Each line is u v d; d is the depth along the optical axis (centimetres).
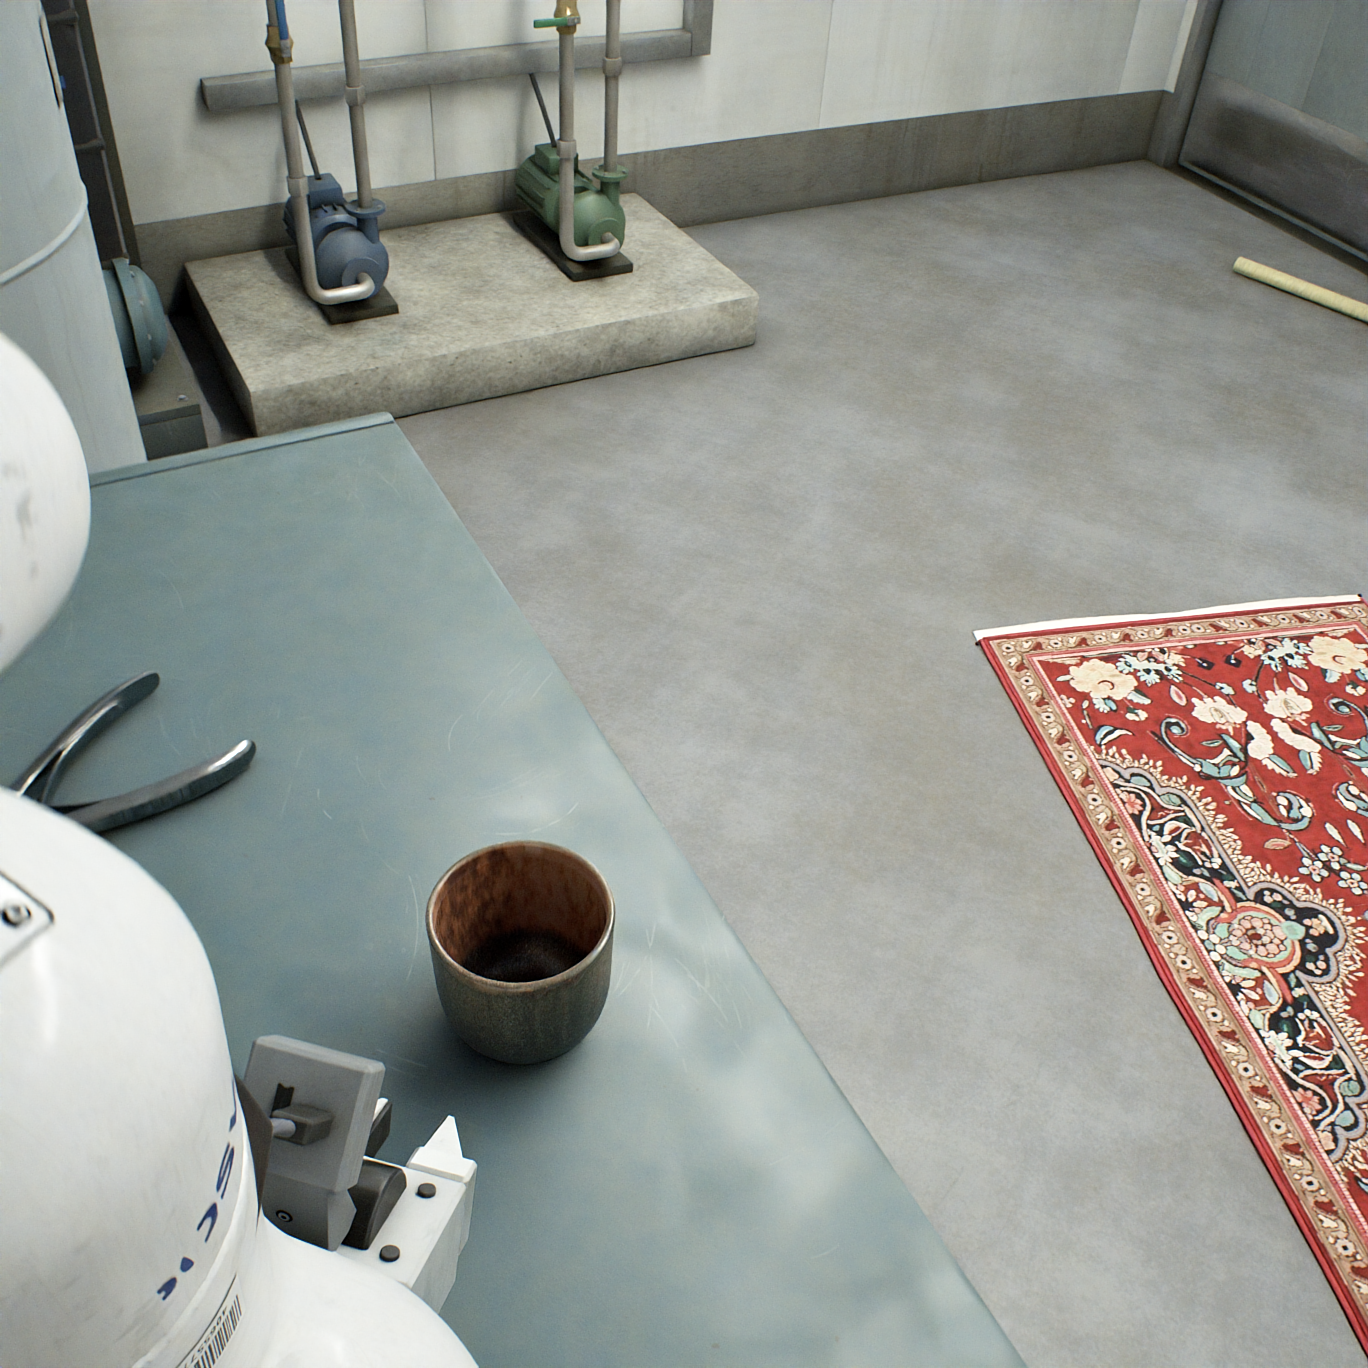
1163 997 188.7
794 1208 57.8
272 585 88.5
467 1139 59.4
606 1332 53.3
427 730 79.0
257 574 89.3
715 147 370.6
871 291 357.3
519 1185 57.9
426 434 291.0
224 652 83.2
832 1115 61.3
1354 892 204.2
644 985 66.2
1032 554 269.1
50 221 120.5
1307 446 308.8
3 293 116.8
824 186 396.1
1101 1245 160.4
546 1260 55.5
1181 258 387.6
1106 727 229.8
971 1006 186.1
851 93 380.4
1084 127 428.7
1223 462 300.9
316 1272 25.3
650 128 358.0
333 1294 24.8
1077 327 348.3
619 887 70.9
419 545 92.7
